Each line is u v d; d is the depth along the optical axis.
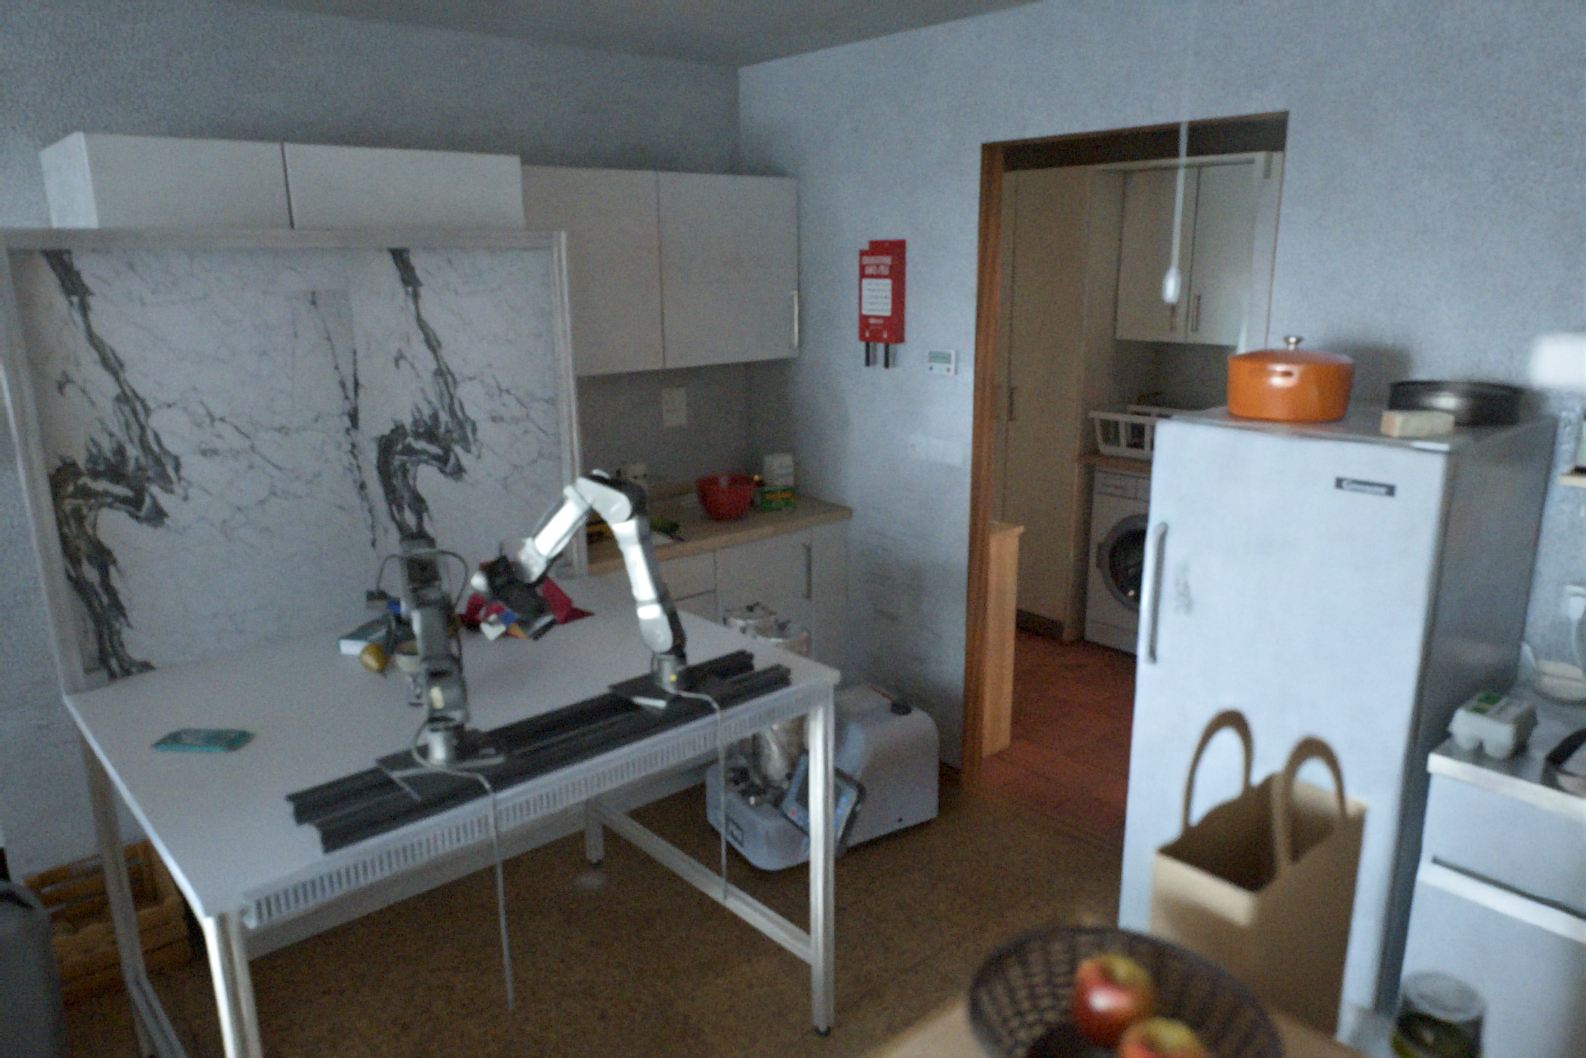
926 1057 0.930
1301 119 2.492
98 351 2.194
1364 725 1.994
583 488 2.024
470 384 2.747
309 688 2.257
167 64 2.790
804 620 3.861
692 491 4.131
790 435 4.073
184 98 2.828
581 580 2.991
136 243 2.171
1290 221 2.550
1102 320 4.785
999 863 3.242
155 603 2.347
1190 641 2.237
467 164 2.764
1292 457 2.010
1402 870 2.064
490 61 3.338
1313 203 2.504
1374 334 2.452
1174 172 4.520
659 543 3.399
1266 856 1.270
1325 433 2.020
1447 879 1.985
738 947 2.862
